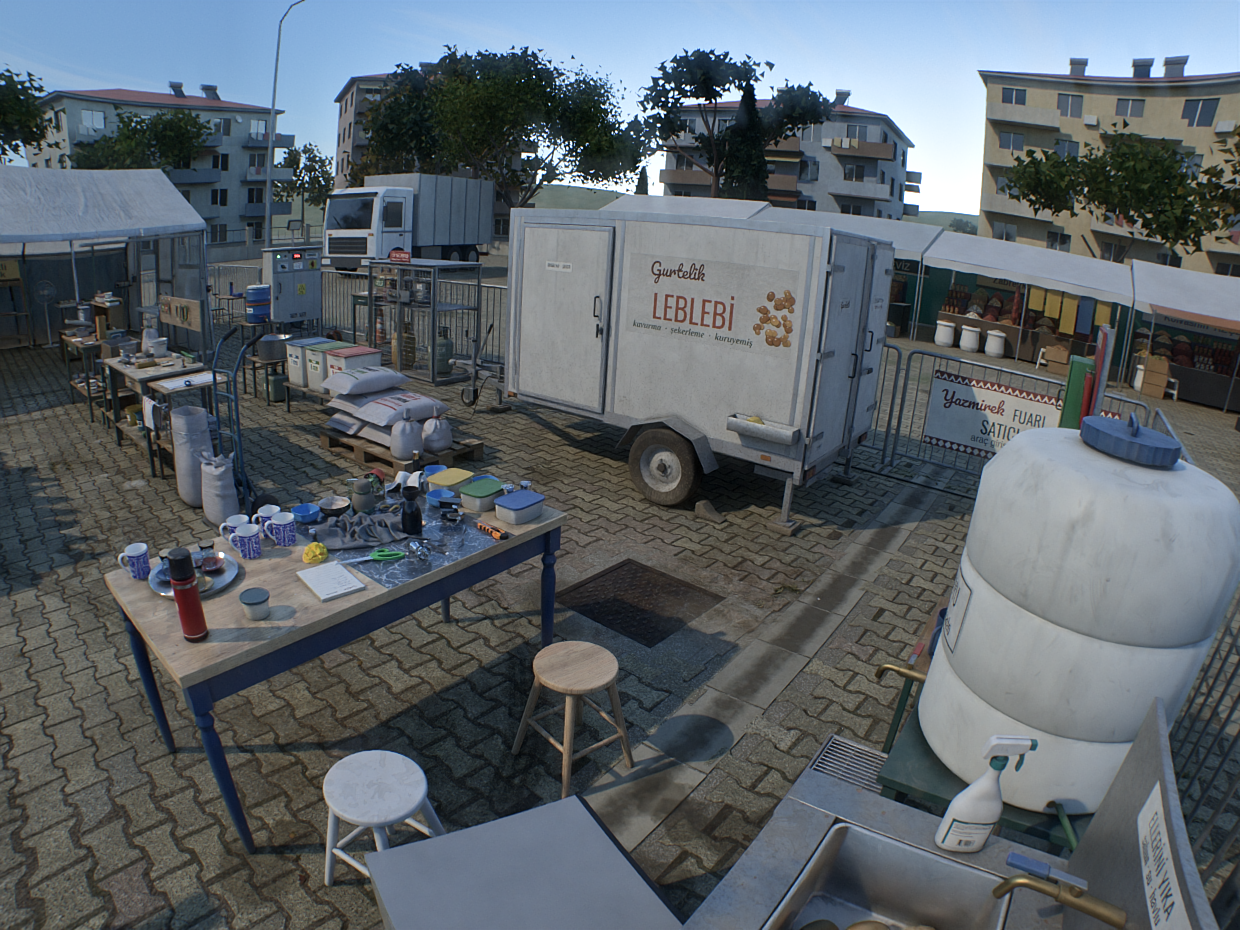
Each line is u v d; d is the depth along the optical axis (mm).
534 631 3351
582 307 5146
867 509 5161
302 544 2333
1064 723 1237
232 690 1724
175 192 8951
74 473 4656
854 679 3084
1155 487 1155
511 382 5775
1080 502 1198
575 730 2678
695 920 975
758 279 4320
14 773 1918
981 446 5618
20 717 2164
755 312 4387
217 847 1824
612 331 5068
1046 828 1273
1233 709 1719
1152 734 844
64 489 4339
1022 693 1300
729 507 5039
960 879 1056
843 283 4259
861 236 4467
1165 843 653
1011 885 769
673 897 1907
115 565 3432
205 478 3997
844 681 3070
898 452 6116
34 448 5105
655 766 2511
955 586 1597
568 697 2259
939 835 1104
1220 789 2197
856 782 2001
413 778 1761
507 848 1496
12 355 9169
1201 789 2197
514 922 1286
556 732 2658
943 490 5636
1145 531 1103
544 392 5553
